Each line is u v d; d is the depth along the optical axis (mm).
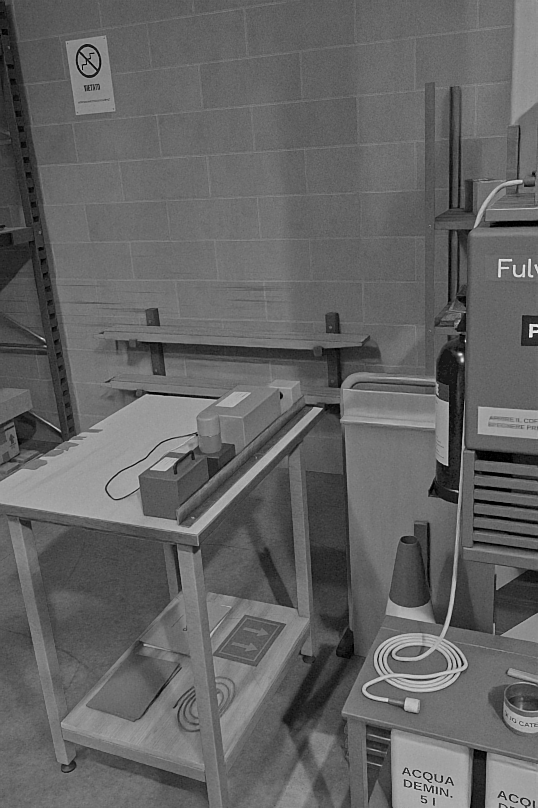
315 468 3960
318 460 3936
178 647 2353
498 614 1726
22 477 1959
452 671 1615
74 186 3975
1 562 3307
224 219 3697
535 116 1364
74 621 2854
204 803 2028
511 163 1399
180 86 3561
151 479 1662
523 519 1392
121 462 2006
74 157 3917
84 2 3613
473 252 1213
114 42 3620
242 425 1929
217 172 3630
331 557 3155
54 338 4237
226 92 3483
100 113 3774
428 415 2147
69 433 4417
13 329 4468
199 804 2026
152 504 1685
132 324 4118
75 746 2255
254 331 3725
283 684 2446
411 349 3538
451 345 1737
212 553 3253
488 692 1570
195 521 1660
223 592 2967
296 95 3361
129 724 2074
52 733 2126
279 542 3301
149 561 3227
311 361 3764
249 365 3912
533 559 1346
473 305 1240
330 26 3209
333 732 2235
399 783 1696
